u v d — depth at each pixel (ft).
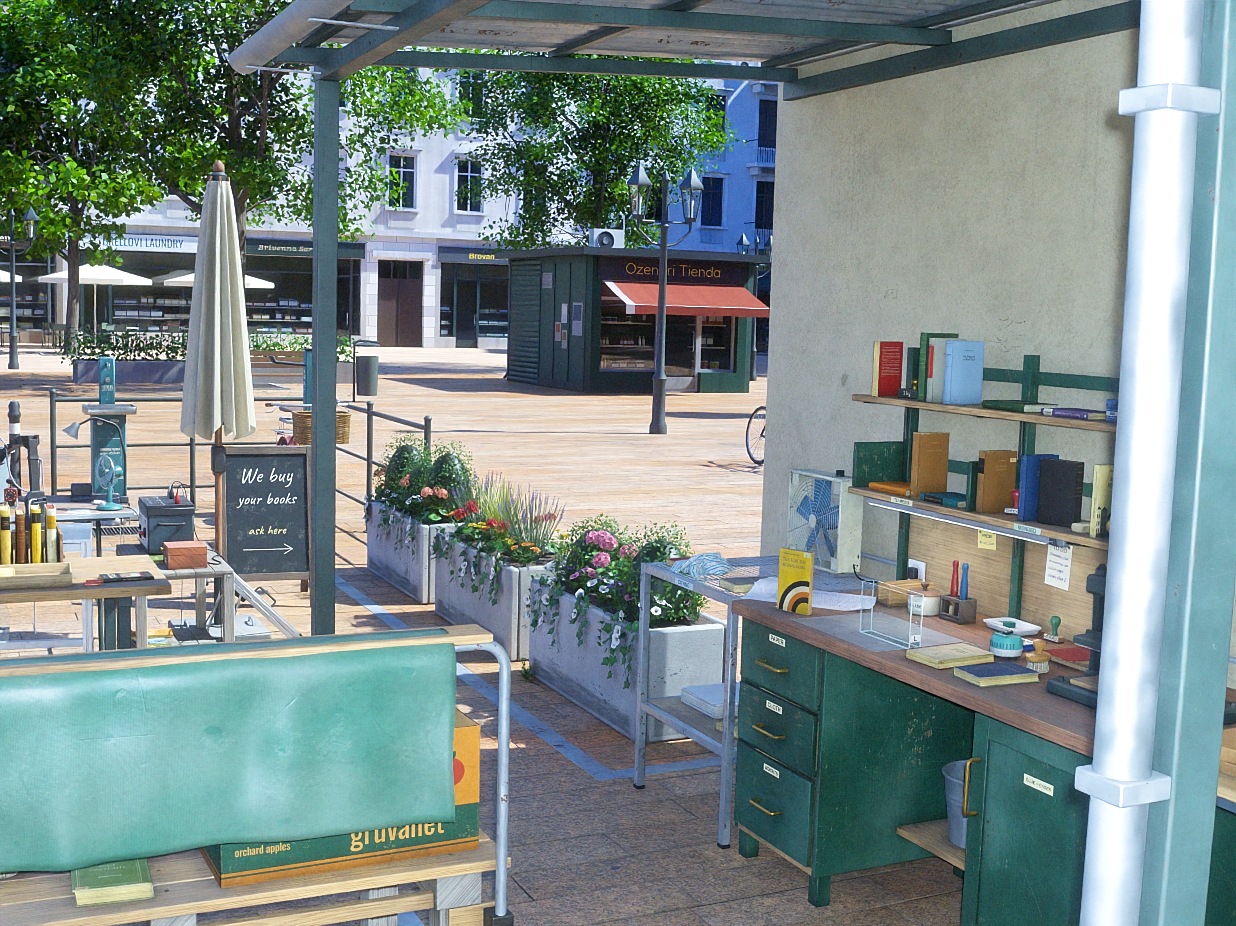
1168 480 4.597
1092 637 11.352
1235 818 10.773
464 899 8.780
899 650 12.967
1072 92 13.548
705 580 16.255
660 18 13.616
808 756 13.848
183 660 7.598
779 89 18.299
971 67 14.878
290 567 27.062
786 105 18.158
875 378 15.090
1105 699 4.723
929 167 15.565
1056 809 10.712
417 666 8.120
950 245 15.277
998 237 14.574
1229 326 4.616
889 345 15.137
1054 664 12.579
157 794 7.542
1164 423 4.561
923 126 15.639
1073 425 12.377
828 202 17.358
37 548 17.238
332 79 15.182
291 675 7.821
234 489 26.875
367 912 8.561
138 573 16.985
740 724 15.029
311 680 7.866
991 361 14.724
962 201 15.076
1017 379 14.152
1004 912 11.265
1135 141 4.554
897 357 15.256
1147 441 4.572
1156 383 4.547
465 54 15.965
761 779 14.662
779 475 18.529
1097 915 4.776
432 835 8.799
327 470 15.706
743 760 14.987
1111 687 4.701
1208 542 4.686
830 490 16.752
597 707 20.209
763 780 14.626
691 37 15.981
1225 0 4.470
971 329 14.999
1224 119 4.506
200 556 20.351
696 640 19.309
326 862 8.491
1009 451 13.717
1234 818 10.768
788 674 14.149
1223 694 4.804
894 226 16.169
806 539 17.433
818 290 17.605
